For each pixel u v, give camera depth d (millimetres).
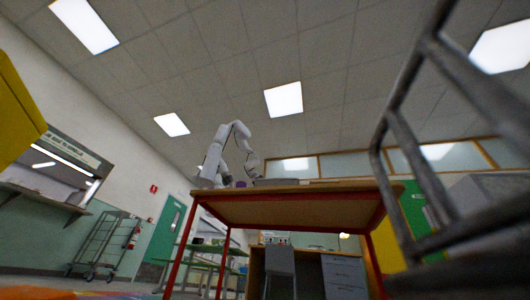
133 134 4116
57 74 2976
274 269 2064
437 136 3189
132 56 2731
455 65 297
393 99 471
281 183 1061
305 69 2536
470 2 1867
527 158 212
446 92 2574
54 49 2833
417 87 2560
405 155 423
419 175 384
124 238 3737
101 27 2462
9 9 2485
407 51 2238
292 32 2208
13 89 1324
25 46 2689
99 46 2674
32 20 2546
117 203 3658
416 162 397
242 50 2443
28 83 2671
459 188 977
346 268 2098
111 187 3575
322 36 2205
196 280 5792
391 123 478
